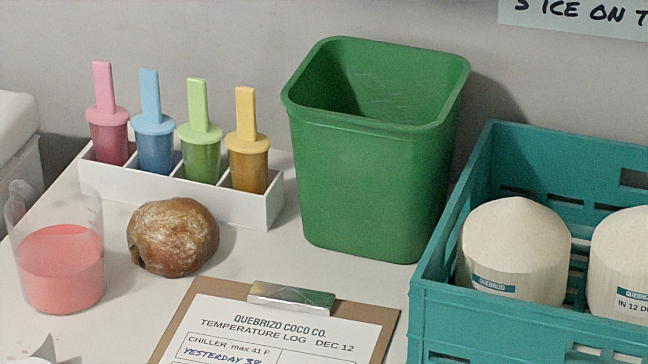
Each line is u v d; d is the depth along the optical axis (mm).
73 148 1831
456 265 1433
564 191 1551
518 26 1512
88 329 1441
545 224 1382
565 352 1300
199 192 1571
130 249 1527
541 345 1299
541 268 1368
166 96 1730
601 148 1504
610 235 1383
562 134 1512
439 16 1538
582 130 1557
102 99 1576
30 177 1708
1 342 1425
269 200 1557
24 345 1421
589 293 1421
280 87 1664
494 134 1541
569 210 1563
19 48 1768
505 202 1389
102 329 1440
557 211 1569
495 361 1329
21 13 1735
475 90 1575
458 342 1331
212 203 1573
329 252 1542
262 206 1551
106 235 1570
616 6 1459
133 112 1762
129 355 1408
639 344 1258
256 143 1535
